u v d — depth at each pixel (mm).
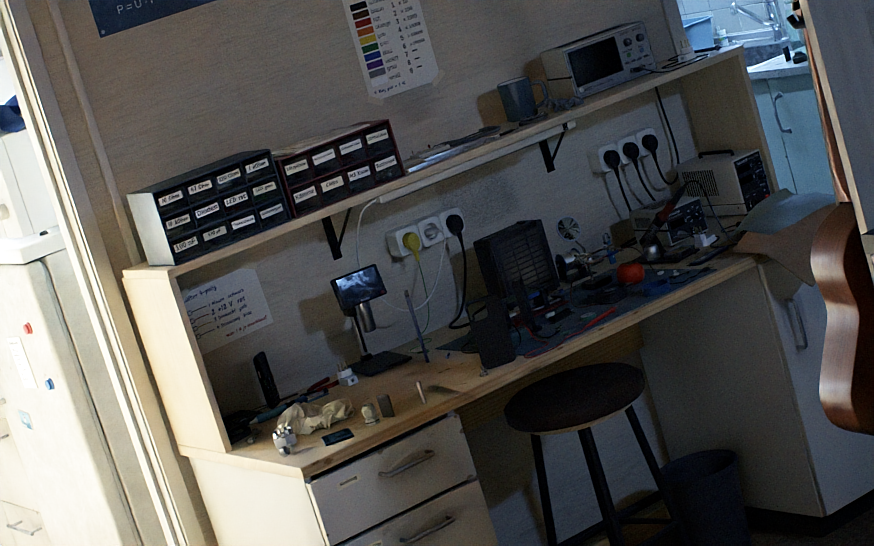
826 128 3303
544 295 4660
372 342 4773
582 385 4574
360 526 4070
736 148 5162
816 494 4772
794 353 4704
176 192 4206
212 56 4542
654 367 5137
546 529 4668
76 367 4915
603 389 4499
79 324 4913
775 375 4743
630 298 4545
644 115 5212
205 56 4533
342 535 4047
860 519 4887
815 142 6606
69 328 4902
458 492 4197
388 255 4796
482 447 4943
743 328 4781
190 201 4301
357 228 4526
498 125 4878
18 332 5037
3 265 4975
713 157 5142
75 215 4365
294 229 4343
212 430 4280
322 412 4295
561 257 4926
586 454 4767
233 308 4573
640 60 4959
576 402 4465
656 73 4962
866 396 3297
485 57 4943
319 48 4692
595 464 4512
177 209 4232
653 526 5218
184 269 4201
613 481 5162
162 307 4267
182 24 4501
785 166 6771
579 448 5103
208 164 4381
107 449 4967
